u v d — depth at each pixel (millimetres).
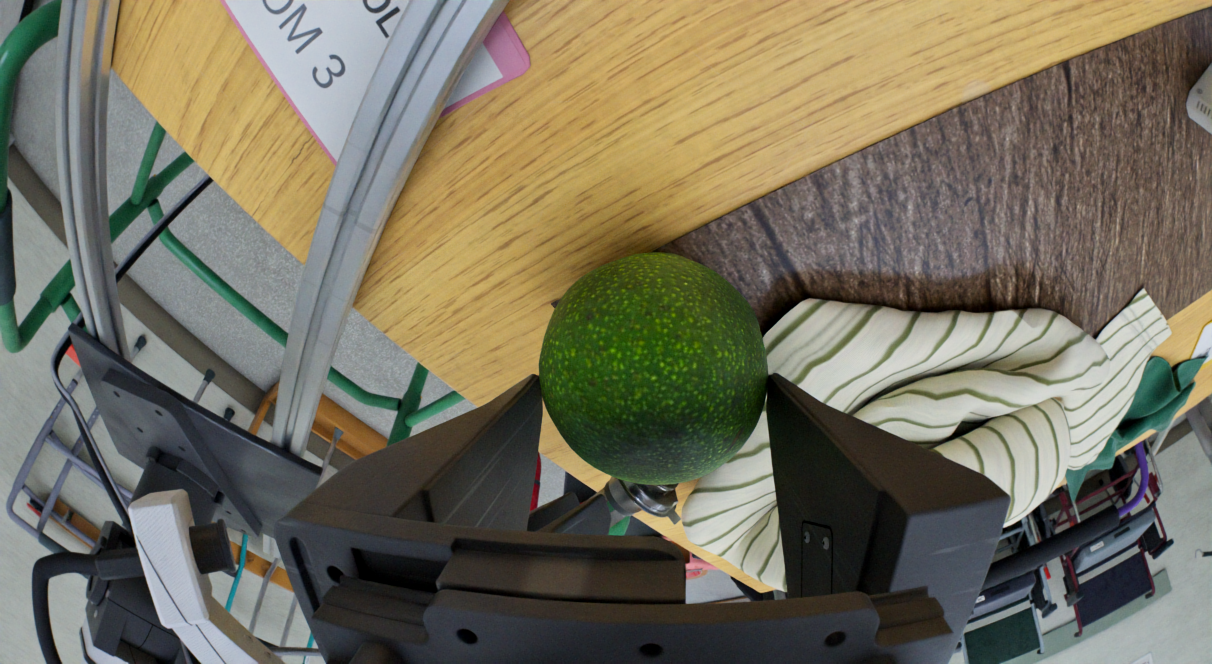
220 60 116
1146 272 157
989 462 172
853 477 79
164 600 83
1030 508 182
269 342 1401
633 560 59
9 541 536
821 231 163
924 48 114
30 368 773
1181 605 1200
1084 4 88
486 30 114
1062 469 173
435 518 76
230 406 1451
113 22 90
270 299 1269
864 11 110
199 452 236
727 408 113
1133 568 1454
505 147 147
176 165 516
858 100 130
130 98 771
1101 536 1476
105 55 97
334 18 112
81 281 157
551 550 60
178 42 107
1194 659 921
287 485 267
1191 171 113
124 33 98
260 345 1414
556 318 127
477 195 159
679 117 139
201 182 375
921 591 53
